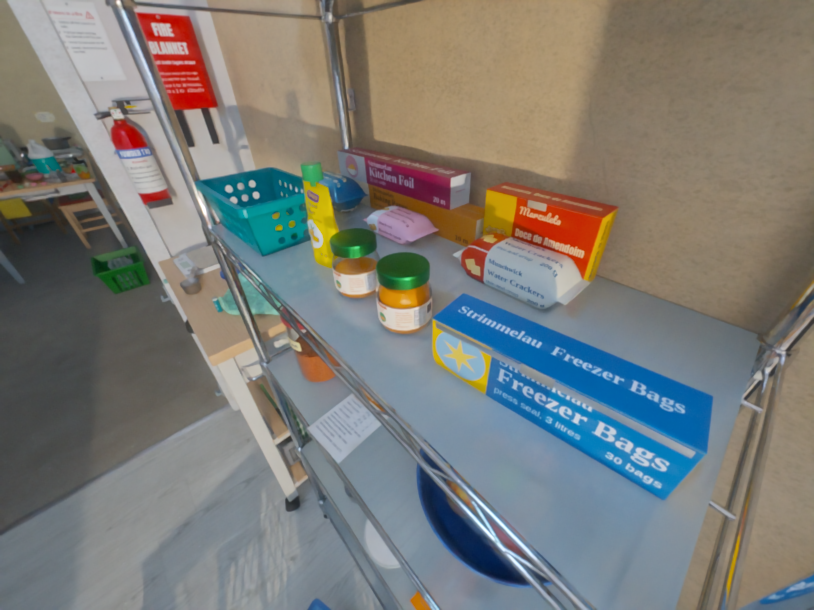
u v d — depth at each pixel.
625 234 0.401
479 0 0.419
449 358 0.283
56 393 1.840
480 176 0.525
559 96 0.395
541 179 0.452
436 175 0.492
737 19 0.273
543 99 0.409
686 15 0.293
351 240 0.362
